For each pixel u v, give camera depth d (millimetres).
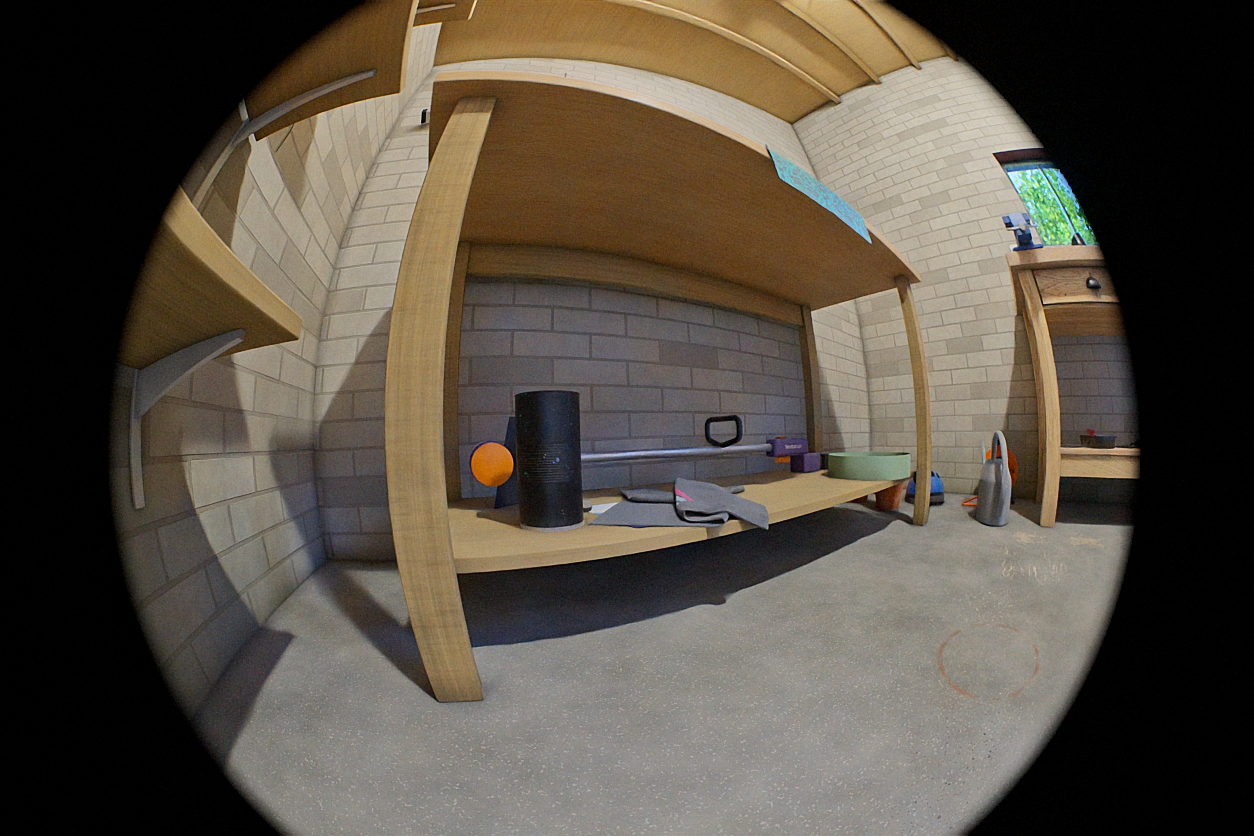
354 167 534
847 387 1548
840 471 891
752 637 461
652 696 347
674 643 472
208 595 160
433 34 364
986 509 650
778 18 461
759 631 475
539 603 621
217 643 139
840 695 277
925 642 305
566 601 634
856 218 580
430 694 308
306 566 551
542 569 810
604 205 674
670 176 563
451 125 279
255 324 138
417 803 132
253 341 161
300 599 439
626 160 512
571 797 186
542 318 946
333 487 710
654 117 387
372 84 146
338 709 214
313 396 671
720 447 966
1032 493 682
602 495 843
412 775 167
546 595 660
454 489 765
